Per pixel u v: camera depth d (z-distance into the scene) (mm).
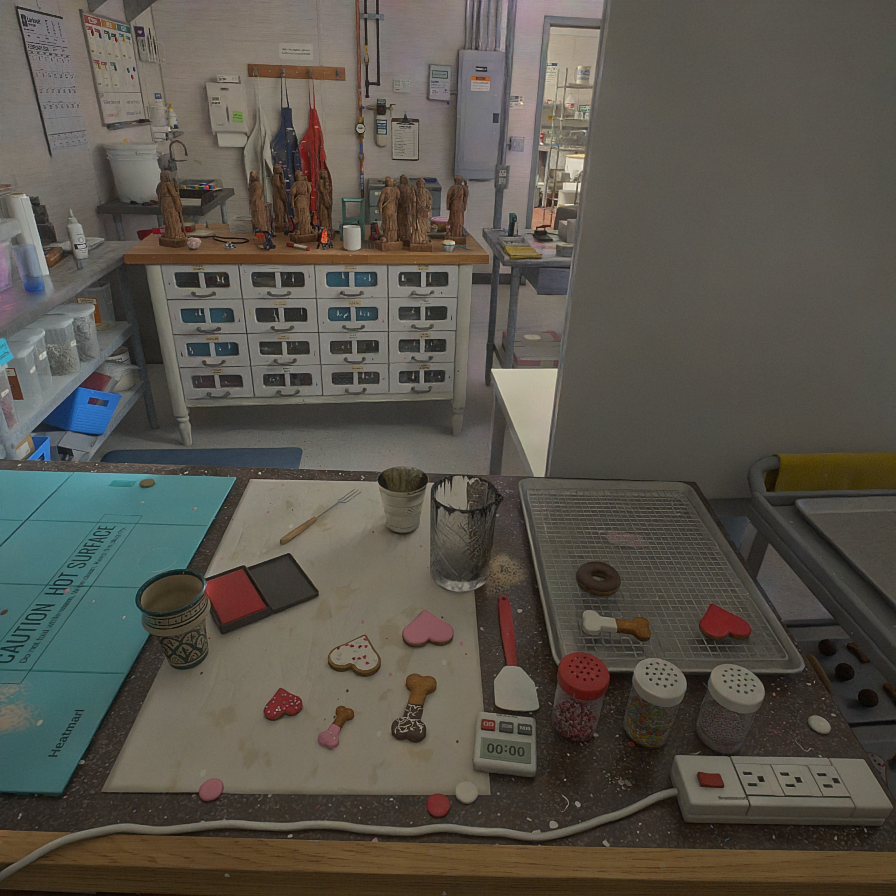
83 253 2513
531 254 2854
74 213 3492
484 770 689
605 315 1137
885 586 1019
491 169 5309
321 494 1164
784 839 640
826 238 1106
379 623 884
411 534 1067
